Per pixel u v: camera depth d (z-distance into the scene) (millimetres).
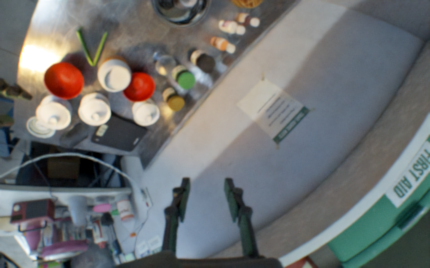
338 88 320
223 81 559
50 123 256
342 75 316
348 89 302
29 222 264
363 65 280
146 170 669
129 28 304
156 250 550
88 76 320
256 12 472
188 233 480
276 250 162
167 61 409
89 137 449
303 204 270
